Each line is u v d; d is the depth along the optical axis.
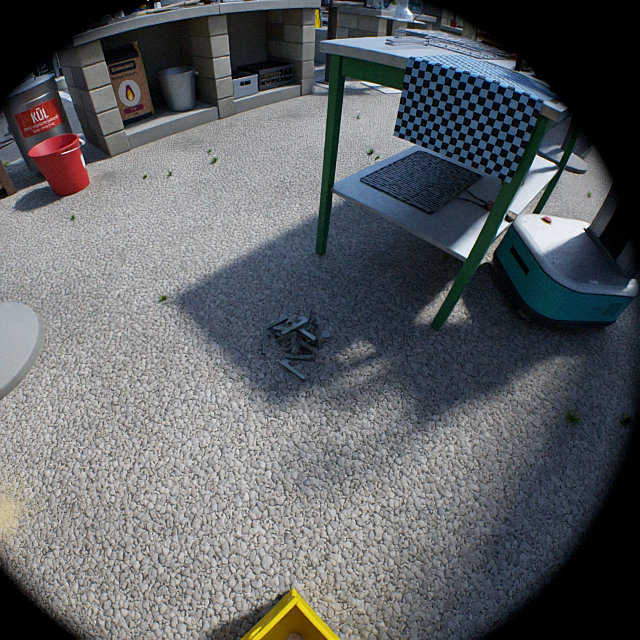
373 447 0.856
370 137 2.138
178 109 2.248
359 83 3.100
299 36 2.379
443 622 0.602
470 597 0.629
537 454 0.825
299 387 0.969
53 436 0.872
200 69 2.191
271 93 2.544
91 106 1.760
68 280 1.275
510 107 0.552
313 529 0.737
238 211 1.555
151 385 0.976
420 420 0.900
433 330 1.097
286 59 2.620
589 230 1.062
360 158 1.919
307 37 2.392
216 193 1.666
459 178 1.171
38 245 1.436
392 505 0.766
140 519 0.747
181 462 0.835
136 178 1.805
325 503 0.773
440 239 0.926
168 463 0.833
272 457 0.843
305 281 1.250
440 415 0.908
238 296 1.204
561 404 0.914
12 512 0.735
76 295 1.220
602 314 0.974
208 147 2.045
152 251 1.375
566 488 0.760
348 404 0.934
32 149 1.566
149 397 0.952
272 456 0.845
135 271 1.297
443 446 0.852
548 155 2.023
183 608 0.633
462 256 0.884
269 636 0.592
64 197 1.712
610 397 0.917
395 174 1.163
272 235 1.433
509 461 0.818
